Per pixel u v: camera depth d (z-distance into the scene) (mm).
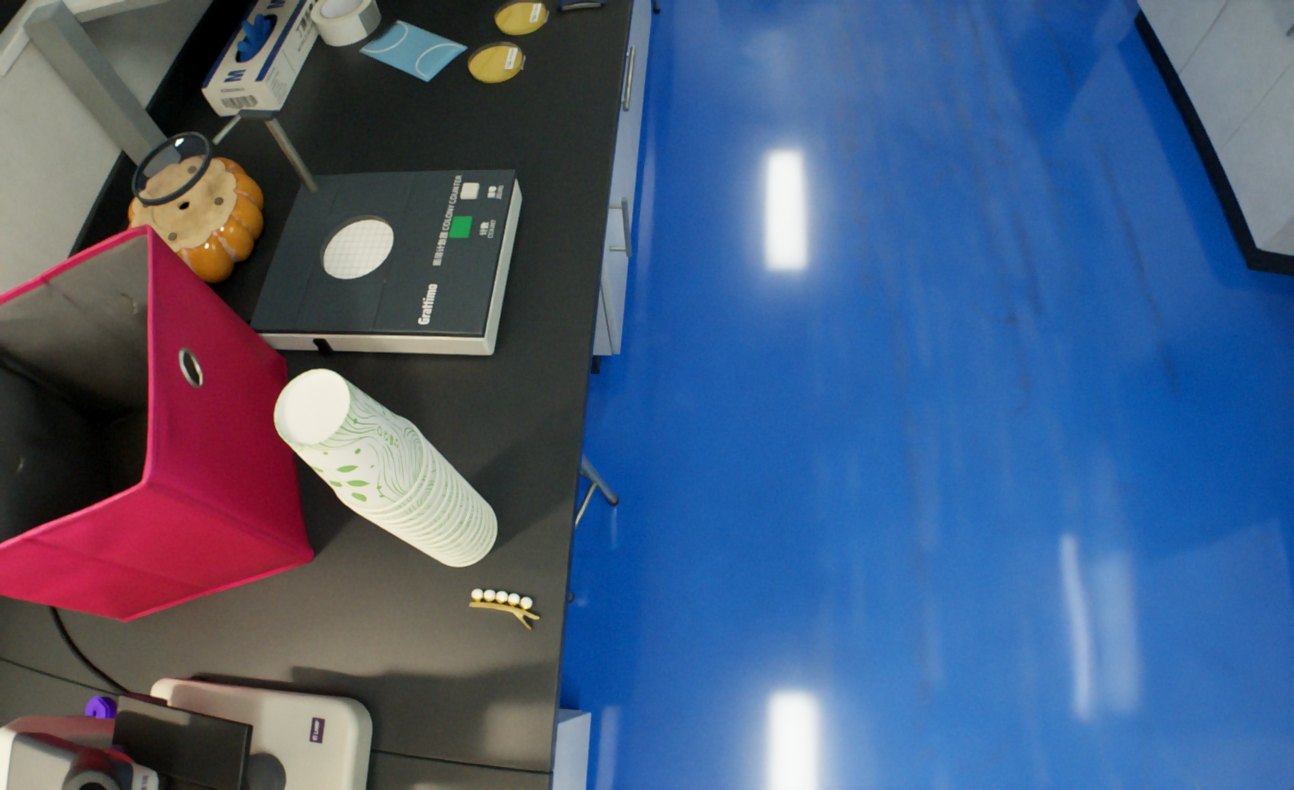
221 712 583
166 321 527
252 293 842
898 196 1929
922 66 2163
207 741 449
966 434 1627
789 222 1897
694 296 1806
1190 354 1697
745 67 2166
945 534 1531
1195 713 1321
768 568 1517
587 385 779
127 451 743
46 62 718
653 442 1646
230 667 652
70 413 683
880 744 1353
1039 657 1406
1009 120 2058
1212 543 1481
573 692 1421
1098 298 1776
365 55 1027
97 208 851
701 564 1526
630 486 1604
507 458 740
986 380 1684
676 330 1767
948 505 1558
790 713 1389
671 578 1515
